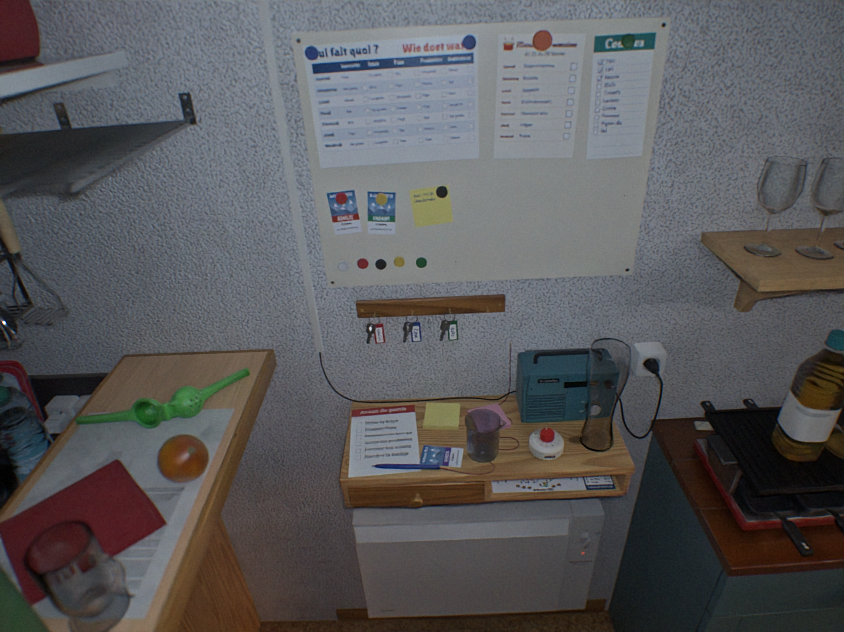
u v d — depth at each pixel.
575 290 1.149
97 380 1.254
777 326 1.199
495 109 0.952
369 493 1.100
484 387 1.280
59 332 1.195
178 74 0.926
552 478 1.165
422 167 1.005
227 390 1.091
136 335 1.200
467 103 0.947
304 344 1.215
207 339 1.207
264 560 1.614
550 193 1.032
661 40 0.895
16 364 1.166
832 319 1.191
